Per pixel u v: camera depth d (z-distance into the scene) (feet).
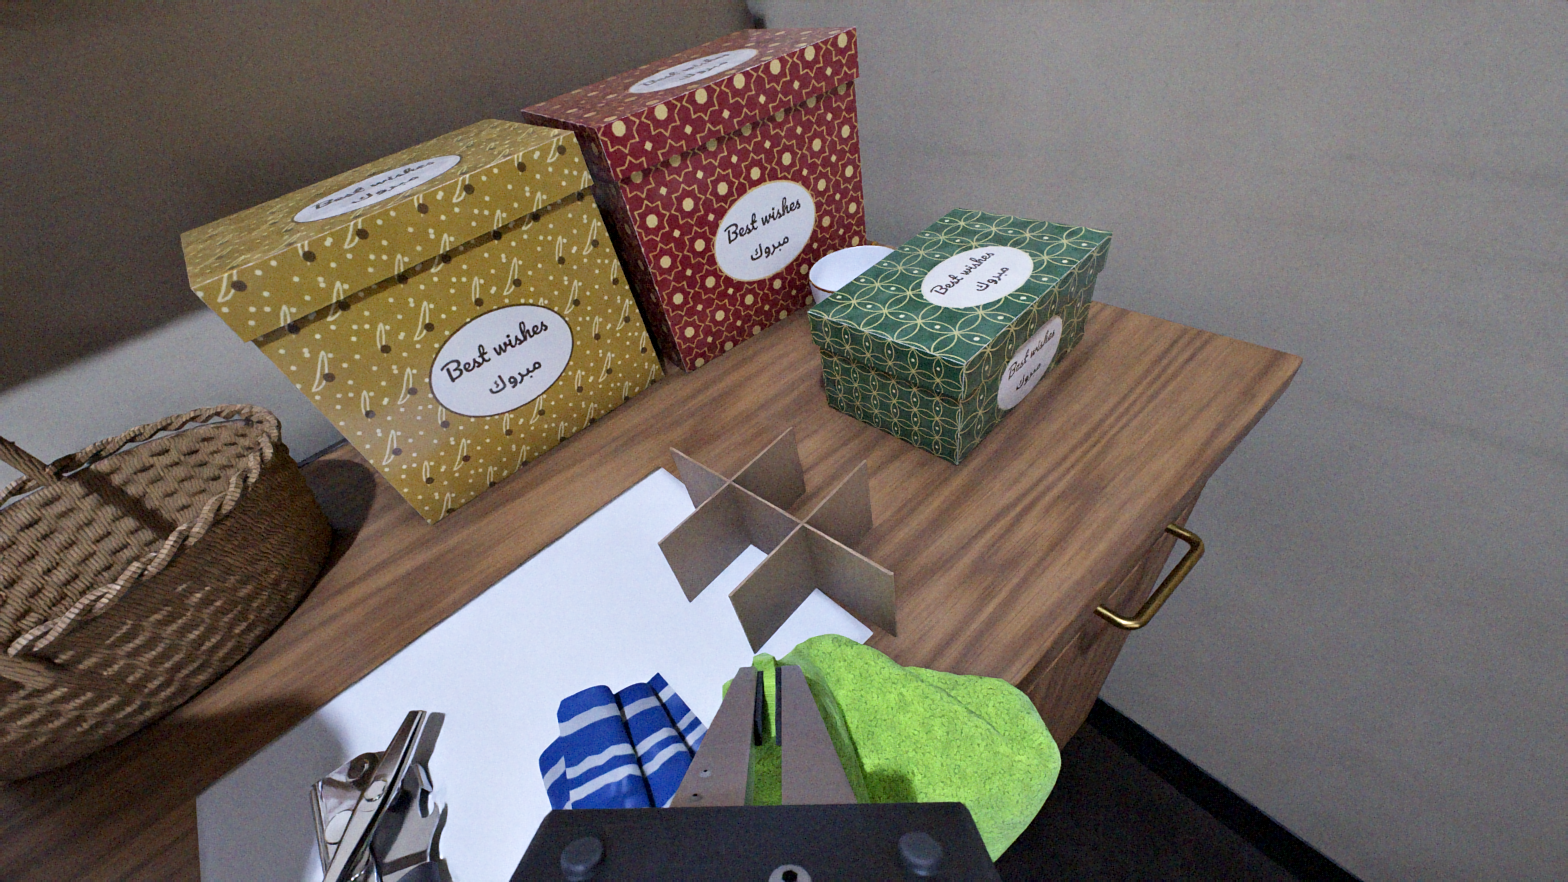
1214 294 1.740
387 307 1.387
